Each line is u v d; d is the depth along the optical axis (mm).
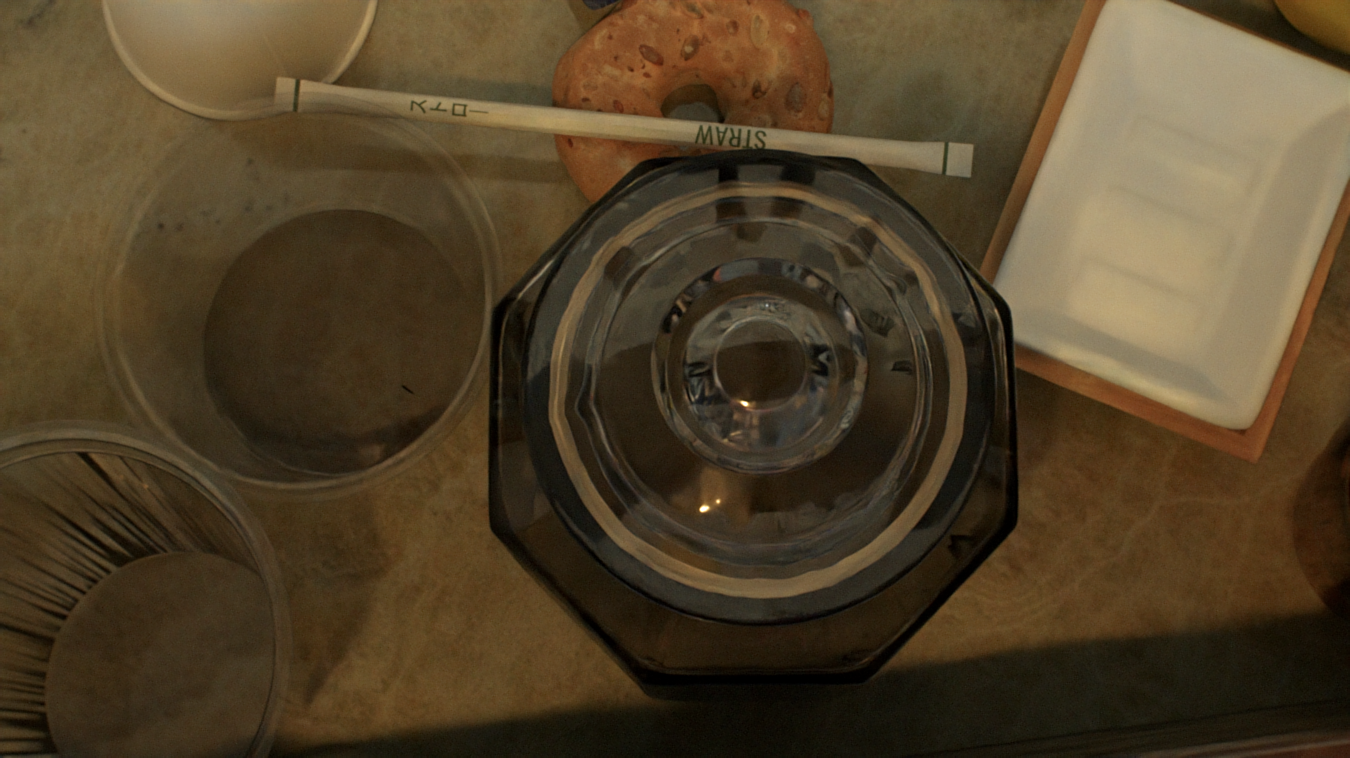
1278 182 711
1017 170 740
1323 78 694
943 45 747
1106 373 679
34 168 739
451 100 706
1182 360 705
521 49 746
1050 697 711
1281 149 716
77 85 744
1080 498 722
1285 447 725
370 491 722
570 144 718
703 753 709
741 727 710
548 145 741
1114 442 725
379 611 716
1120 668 713
